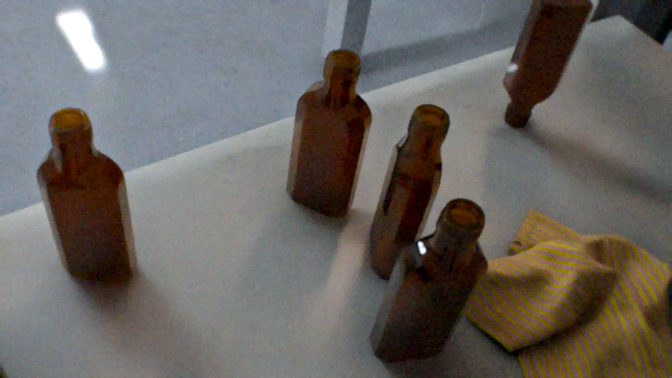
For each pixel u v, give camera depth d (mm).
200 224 563
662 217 645
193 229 558
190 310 504
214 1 1108
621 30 897
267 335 499
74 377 452
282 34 1064
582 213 633
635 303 519
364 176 627
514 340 511
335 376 483
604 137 720
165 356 475
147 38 1013
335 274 546
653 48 877
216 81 961
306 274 542
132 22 1038
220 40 1032
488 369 502
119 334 481
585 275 529
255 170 614
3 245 519
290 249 557
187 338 487
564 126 723
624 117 753
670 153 719
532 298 539
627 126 741
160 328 490
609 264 565
